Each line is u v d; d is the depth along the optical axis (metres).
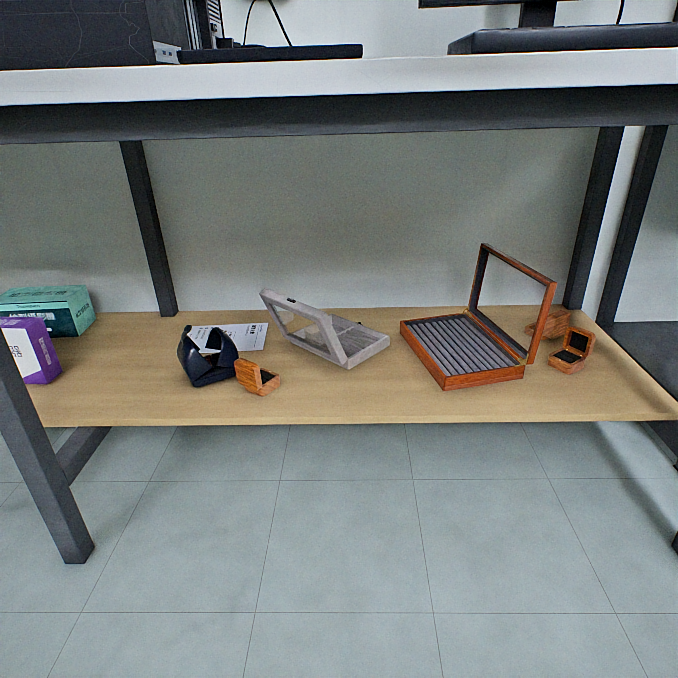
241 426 1.219
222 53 0.439
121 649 0.736
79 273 1.350
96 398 0.971
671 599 0.781
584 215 1.178
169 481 1.053
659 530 0.901
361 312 1.306
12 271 1.351
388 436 1.167
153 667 0.712
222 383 1.007
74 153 1.192
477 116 0.505
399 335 1.179
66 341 1.202
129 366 1.082
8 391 0.687
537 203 1.229
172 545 0.903
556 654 0.711
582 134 1.147
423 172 1.198
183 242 1.299
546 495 0.986
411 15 1.038
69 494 0.828
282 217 1.260
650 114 0.501
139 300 1.387
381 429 1.192
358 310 1.318
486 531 0.911
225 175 1.211
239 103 0.503
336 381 1.001
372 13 1.038
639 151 1.158
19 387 0.710
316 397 0.951
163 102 0.504
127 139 0.523
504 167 1.188
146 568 0.861
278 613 0.780
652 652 0.710
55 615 0.788
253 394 0.967
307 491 1.015
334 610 0.781
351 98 0.499
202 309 1.398
